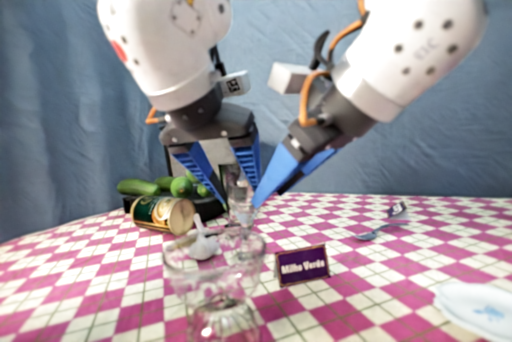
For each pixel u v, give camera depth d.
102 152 0.785
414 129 0.761
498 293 0.282
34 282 0.391
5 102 0.587
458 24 0.182
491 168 0.685
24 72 0.614
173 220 0.538
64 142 0.700
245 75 0.333
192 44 0.237
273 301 0.311
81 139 0.740
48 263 0.456
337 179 0.865
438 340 0.238
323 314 0.282
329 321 0.271
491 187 0.690
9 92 0.593
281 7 0.855
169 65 0.230
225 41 0.963
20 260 0.476
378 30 0.207
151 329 0.275
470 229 0.492
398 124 0.776
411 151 0.773
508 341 0.216
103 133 0.788
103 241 0.549
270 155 0.954
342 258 0.409
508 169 0.674
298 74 0.270
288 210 0.704
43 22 0.653
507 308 0.263
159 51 0.220
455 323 0.242
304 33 0.841
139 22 0.204
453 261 0.377
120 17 0.203
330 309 0.290
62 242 0.558
